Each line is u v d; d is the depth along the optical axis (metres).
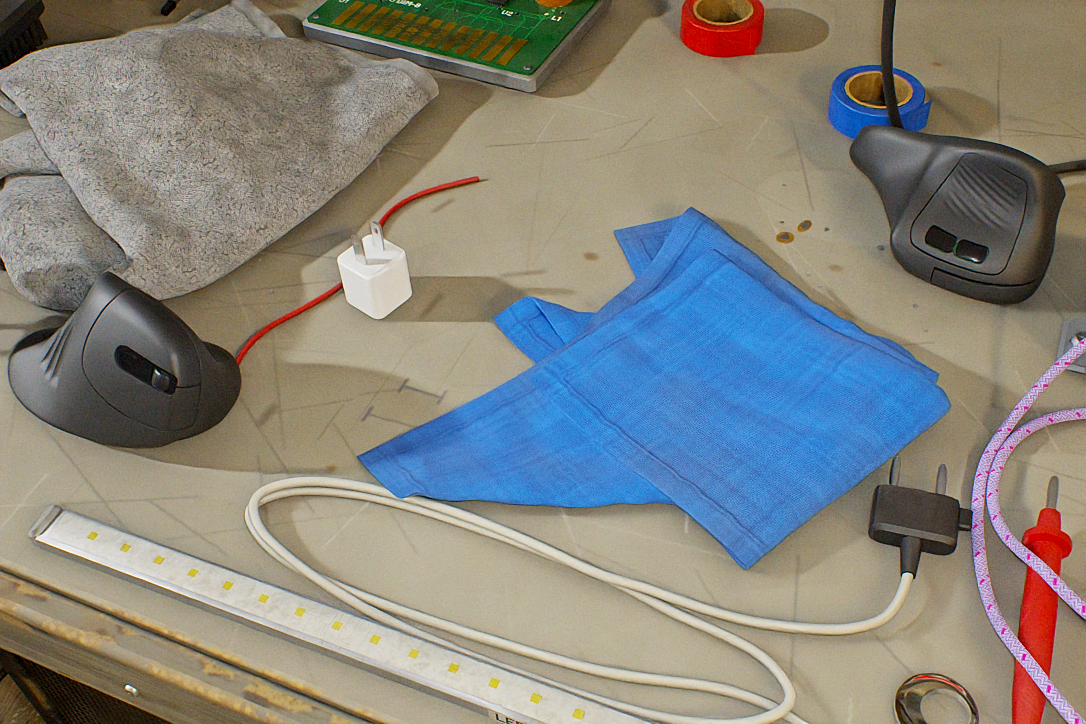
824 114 0.686
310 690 0.445
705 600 0.464
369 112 0.670
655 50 0.741
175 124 0.614
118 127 0.611
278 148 0.638
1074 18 0.745
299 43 0.711
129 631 0.466
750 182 0.645
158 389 0.496
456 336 0.572
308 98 0.679
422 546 0.488
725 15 0.757
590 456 0.512
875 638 0.449
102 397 0.511
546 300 0.587
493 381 0.551
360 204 0.647
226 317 0.589
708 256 0.580
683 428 0.514
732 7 0.751
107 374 0.506
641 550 0.482
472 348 0.566
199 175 0.609
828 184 0.641
